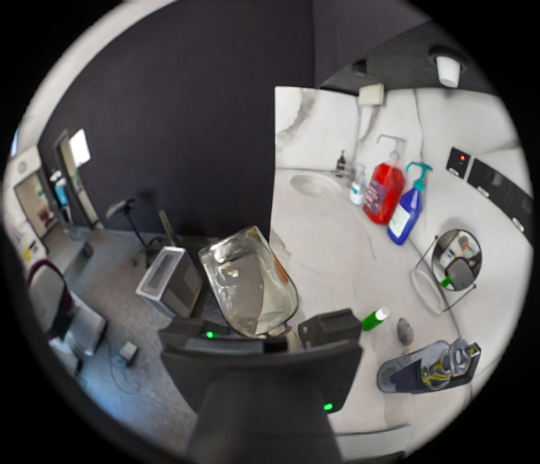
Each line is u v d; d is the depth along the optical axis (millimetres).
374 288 356
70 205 1695
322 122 891
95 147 1050
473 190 178
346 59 287
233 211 1435
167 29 407
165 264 1017
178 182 1392
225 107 874
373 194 566
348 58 273
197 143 1047
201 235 1827
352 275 398
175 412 470
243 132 992
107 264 1498
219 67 676
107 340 753
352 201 726
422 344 195
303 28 449
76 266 1350
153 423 325
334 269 420
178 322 85
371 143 754
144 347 835
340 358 51
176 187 1428
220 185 1275
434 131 284
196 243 1883
